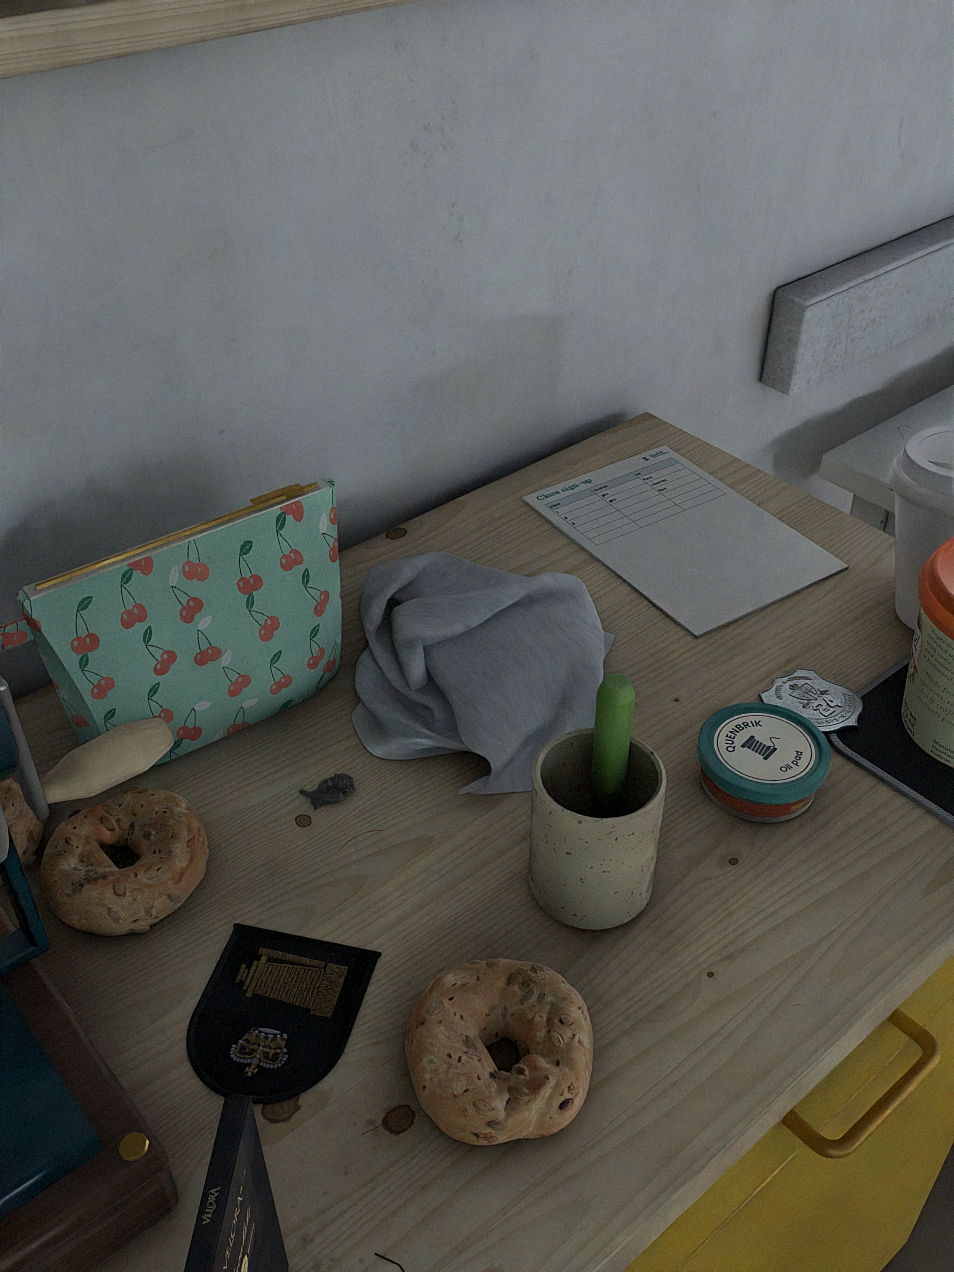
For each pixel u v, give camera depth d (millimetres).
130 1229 510
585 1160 548
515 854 687
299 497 734
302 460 877
